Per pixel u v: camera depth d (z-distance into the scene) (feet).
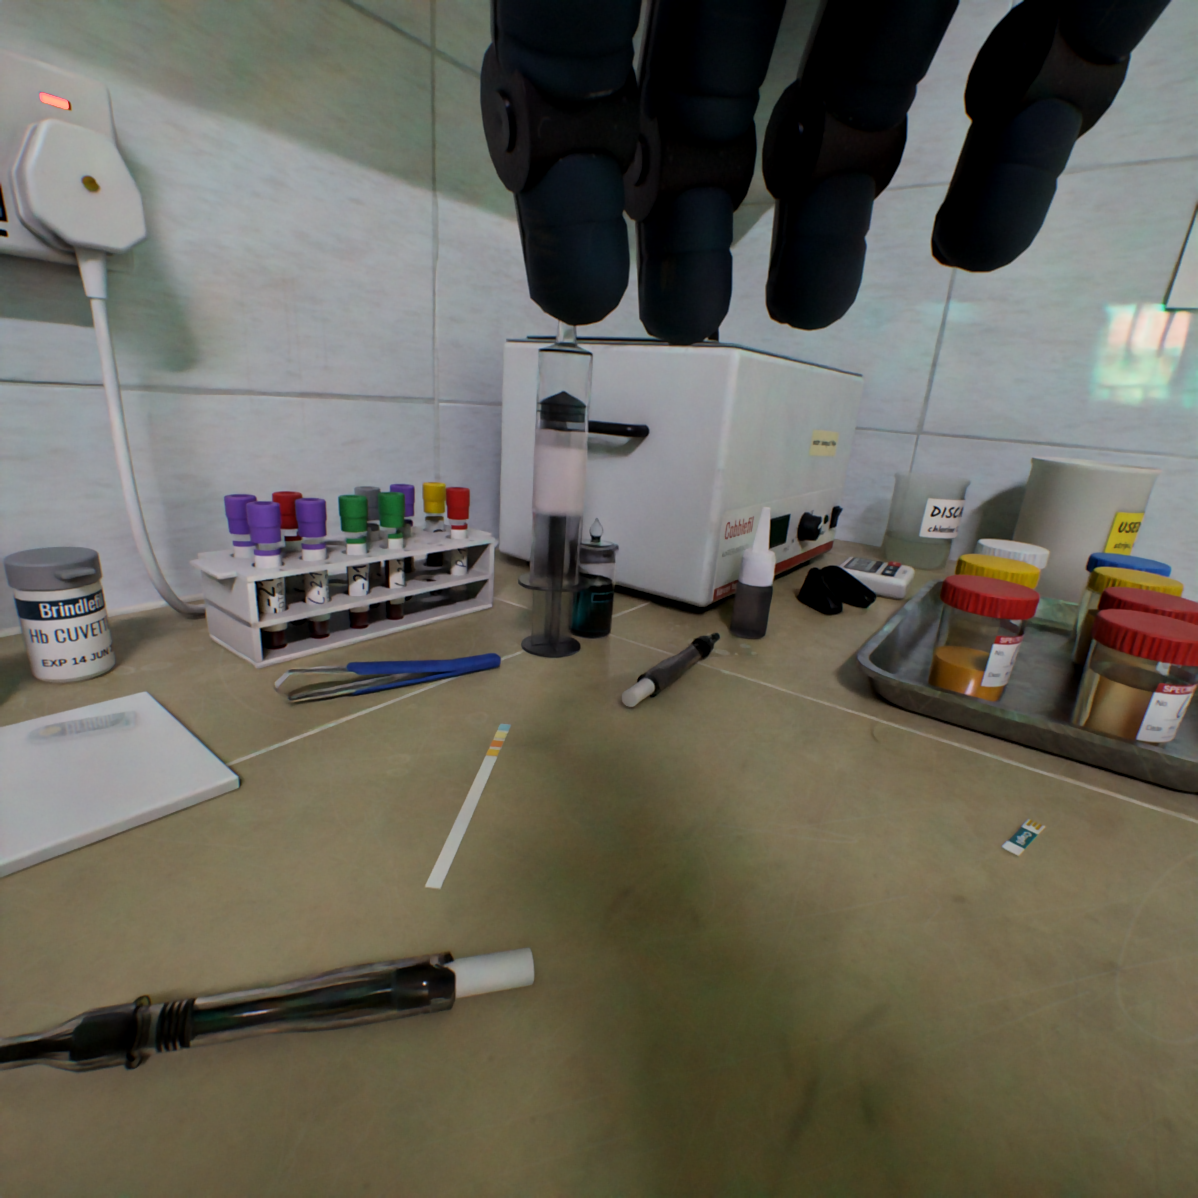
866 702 1.205
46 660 1.027
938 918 0.697
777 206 0.264
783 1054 0.537
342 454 1.690
